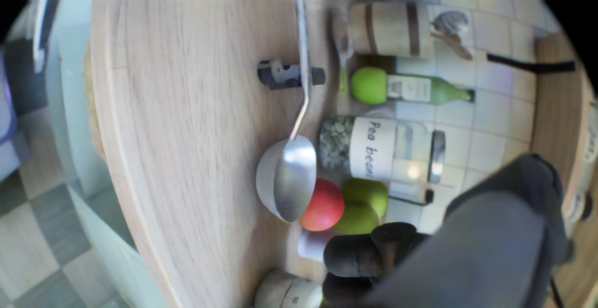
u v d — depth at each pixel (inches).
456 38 14.41
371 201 16.03
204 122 5.71
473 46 14.13
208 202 6.43
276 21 7.15
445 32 10.11
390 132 10.03
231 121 6.58
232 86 6.26
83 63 10.90
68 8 6.80
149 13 3.36
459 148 19.54
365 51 15.80
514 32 10.49
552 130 10.12
